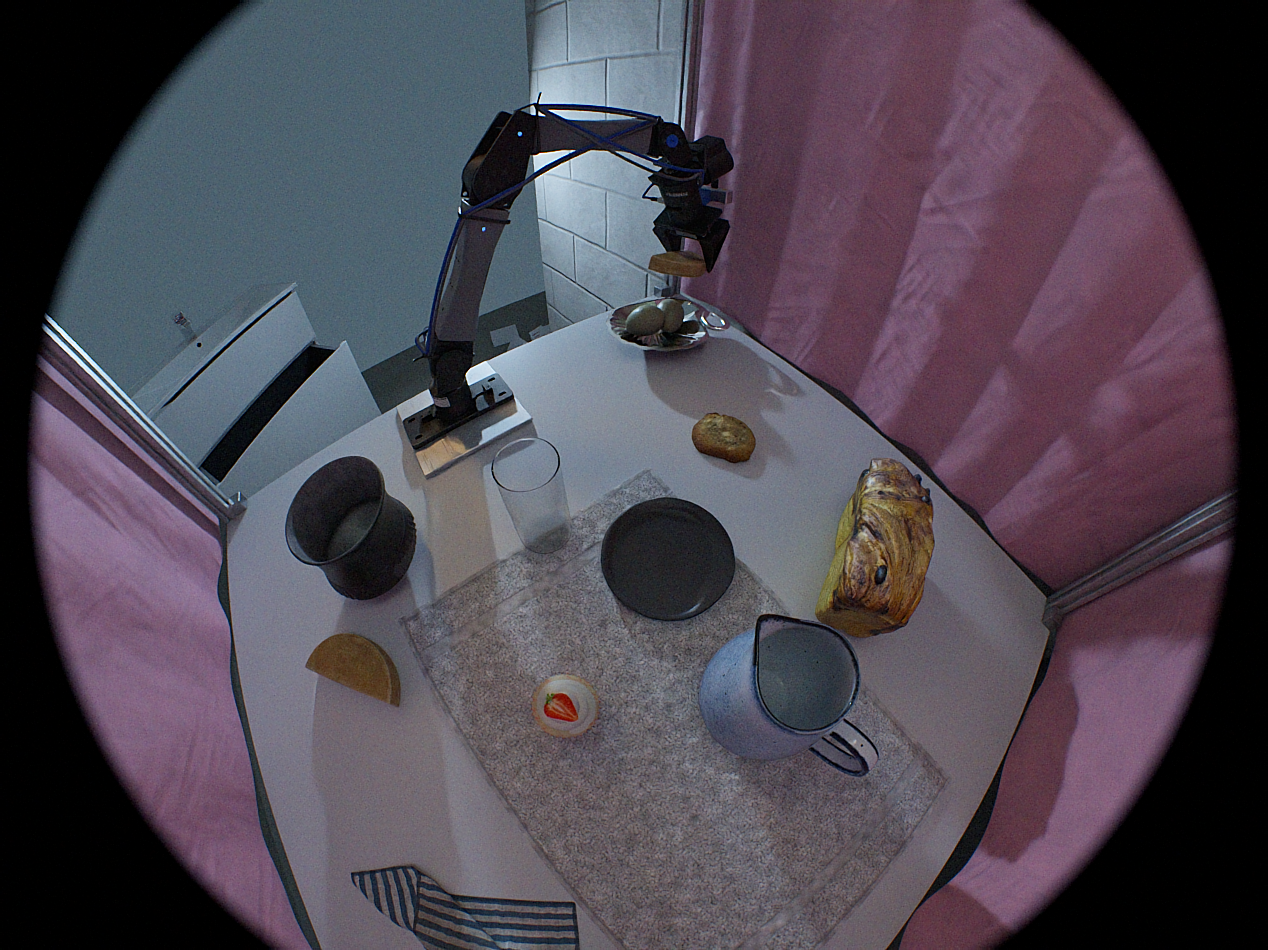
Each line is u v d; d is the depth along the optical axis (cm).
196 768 19.8
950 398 52.0
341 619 41.7
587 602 45.9
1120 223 19.6
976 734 32.3
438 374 53.1
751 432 62.6
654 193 86.0
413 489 55.1
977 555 49.2
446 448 58.9
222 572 173.9
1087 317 27.2
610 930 22.0
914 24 24.0
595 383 69.8
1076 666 30.2
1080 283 26.4
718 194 59.5
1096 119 16.9
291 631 39.3
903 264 47.9
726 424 62.7
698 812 30.7
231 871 16.2
